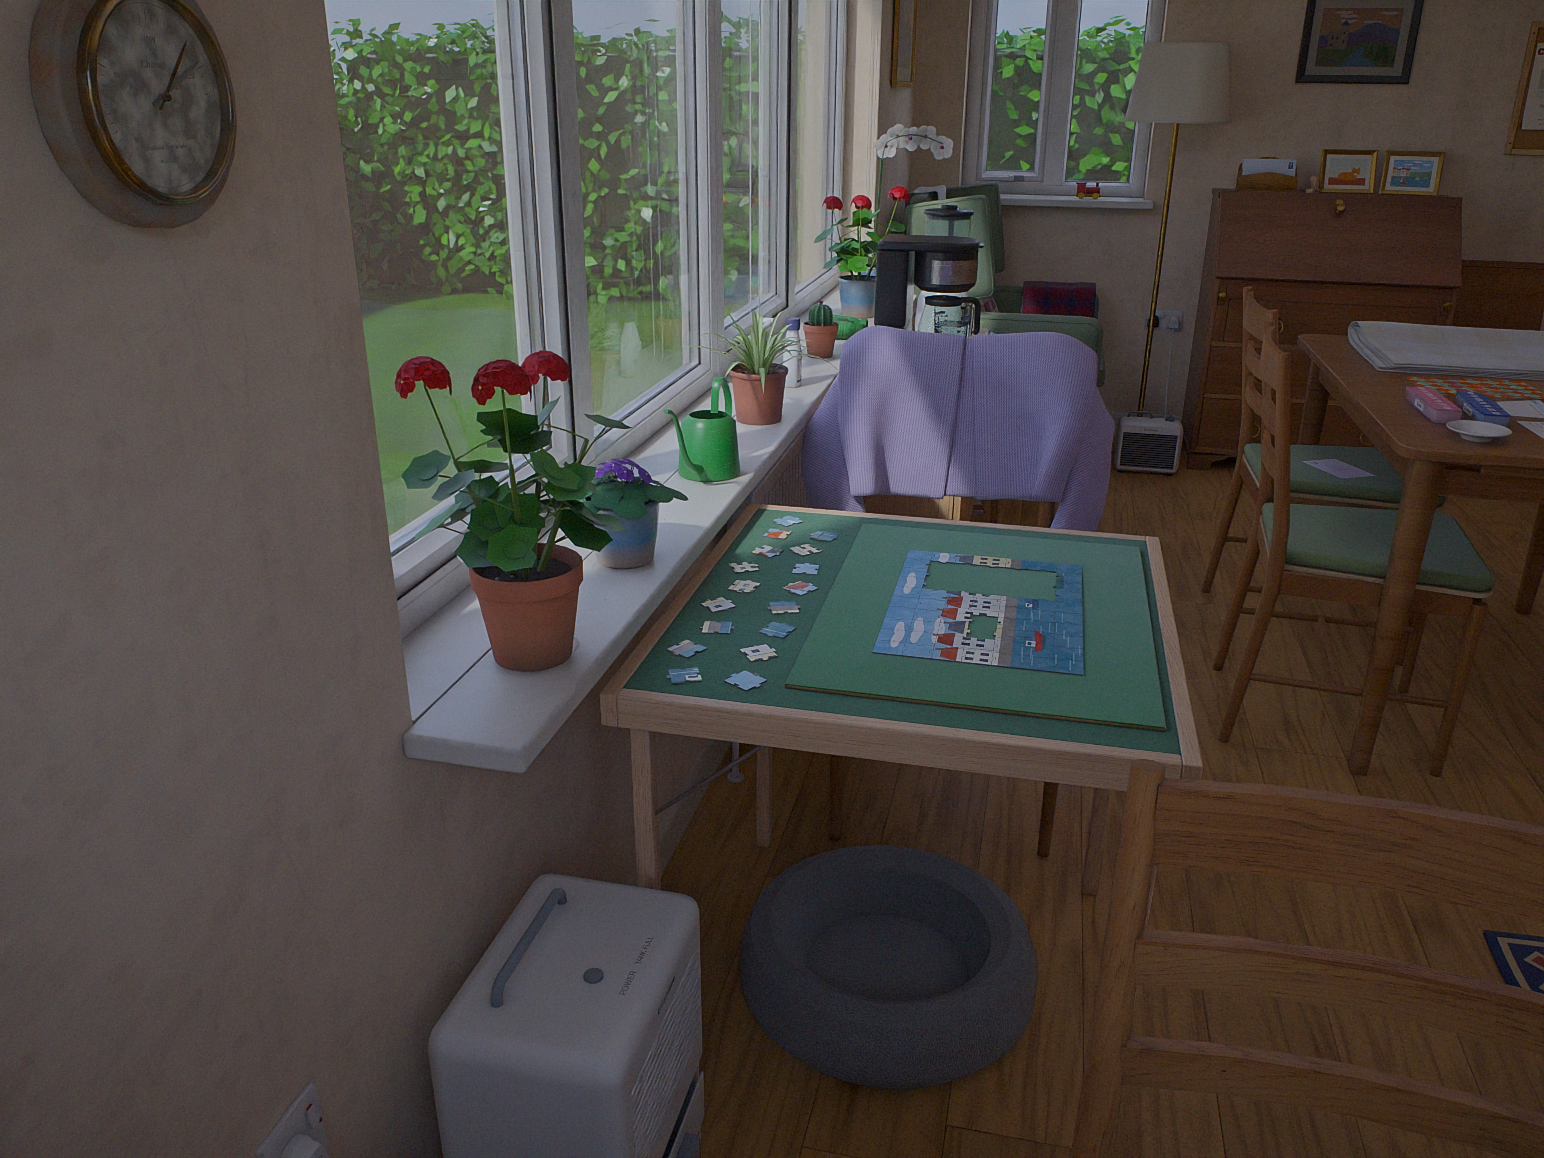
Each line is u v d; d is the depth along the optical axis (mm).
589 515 1327
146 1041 896
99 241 780
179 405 869
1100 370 4341
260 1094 1047
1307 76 4427
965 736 1339
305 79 975
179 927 922
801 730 1383
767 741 1400
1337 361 2953
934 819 2395
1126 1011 942
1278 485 2437
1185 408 4905
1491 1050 1810
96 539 803
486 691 1316
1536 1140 877
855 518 2025
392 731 1216
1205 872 2232
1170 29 4490
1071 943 2045
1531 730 2734
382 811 1211
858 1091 1739
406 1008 1300
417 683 1333
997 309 4685
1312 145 4521
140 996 885
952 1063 1708
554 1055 1193
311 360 1022
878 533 1939
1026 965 1811
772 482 2475
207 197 835
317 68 990
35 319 736
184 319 866
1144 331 4923
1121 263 4845
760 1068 1780
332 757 1112
